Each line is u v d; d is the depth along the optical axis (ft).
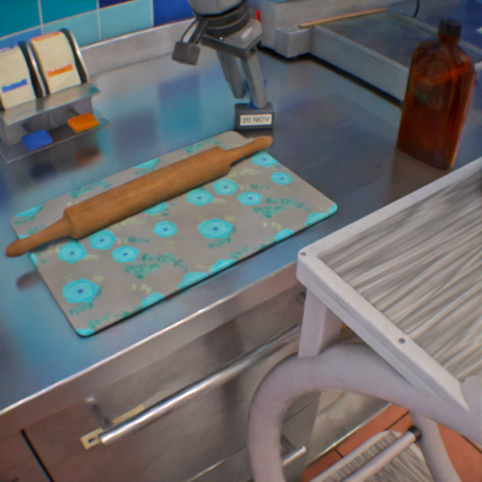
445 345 1.373
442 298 1.495
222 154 2.361
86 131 2.722
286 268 2.074
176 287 1.949
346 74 3.316
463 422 1.242
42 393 1.621
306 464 3.982
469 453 4.580
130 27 3.270
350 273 1.560
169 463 2.506
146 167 2.480
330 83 3.209
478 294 1.508
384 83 3.088
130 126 2.783
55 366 1.695
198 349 2.127
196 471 2.732
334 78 3.263
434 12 4.436
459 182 1.911
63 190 2.377
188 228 2.181
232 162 2.433
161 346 1.862
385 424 4.843
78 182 2.422
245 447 2.927
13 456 1.787
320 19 3.511
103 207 2.091
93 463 2.120
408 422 4.854
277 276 2.063
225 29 2.190
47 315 1.851
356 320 1.483
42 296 1.915
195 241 2.127
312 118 2.885
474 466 4.475
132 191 2.155
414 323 1.428
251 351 2.119
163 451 2.406
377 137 2.771
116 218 2.140
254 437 2.461
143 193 2.175
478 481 4.358
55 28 2.961
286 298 2.318
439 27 2.232
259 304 2.092
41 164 2.525
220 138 2.673
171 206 2.279
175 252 2.079
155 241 2.121
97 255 2.054
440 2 4.699
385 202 2.375
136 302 1.890
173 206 2.279
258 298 2.064
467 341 1.382
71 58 2.671
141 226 2.182
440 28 2.221
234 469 3.014
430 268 1.582
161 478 2.547
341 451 4.639
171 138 2.701
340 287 1.527
